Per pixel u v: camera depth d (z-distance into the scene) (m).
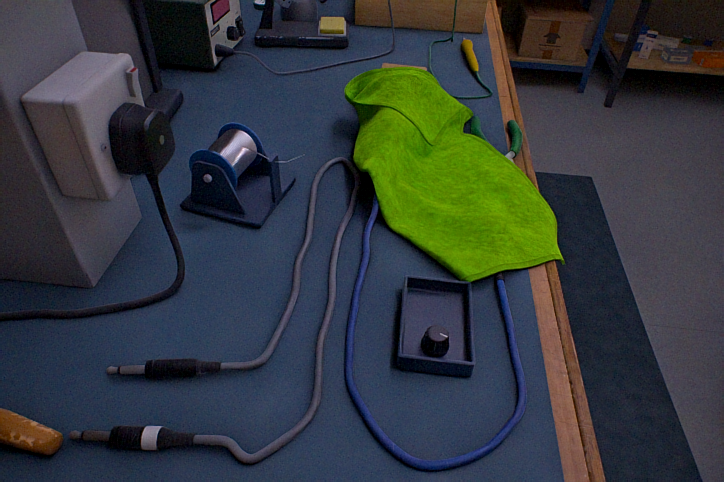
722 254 1.900
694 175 2.284
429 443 0.369
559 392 0.406
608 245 1.907
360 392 0.398
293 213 0.556
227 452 0.359
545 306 0.473
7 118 0.353
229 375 0.405
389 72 0.666
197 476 0.346
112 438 0.351
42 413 0.376
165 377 0.395
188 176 0.600
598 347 1.559
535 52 2.766
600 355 1.537
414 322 0.446
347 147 0.659
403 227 0.532
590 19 2.640
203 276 0.483
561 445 0.374
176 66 0.818
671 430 1.365
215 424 0.374
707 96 2.880
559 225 1.983
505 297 0.463
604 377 1.480
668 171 2.300
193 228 0.533
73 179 0.395
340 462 0.357
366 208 0.567
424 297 0.468
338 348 0.428
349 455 0.361
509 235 0.518
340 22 0.901
